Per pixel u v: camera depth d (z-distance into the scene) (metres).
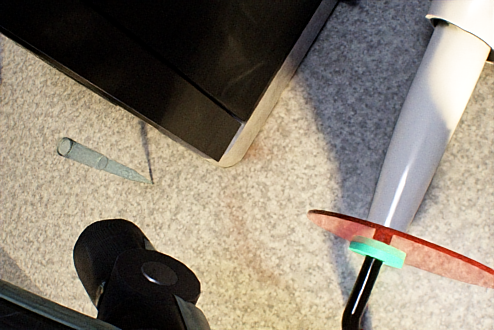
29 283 0.454
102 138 0.269
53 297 0.253
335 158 0.213
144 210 0.245
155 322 0.093
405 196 0.173
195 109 0.192
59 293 0.252
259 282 0.211
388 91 0.212
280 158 0.223
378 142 0.207
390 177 0.177
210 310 0.216
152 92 0.173
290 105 0.229
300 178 0.217
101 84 0.156
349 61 0.223
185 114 0.189
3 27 0.128
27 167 0.289
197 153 0.219
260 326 0.205
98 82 0.155
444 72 0.173
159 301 0.100
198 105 0.192
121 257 0.112
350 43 0.226
